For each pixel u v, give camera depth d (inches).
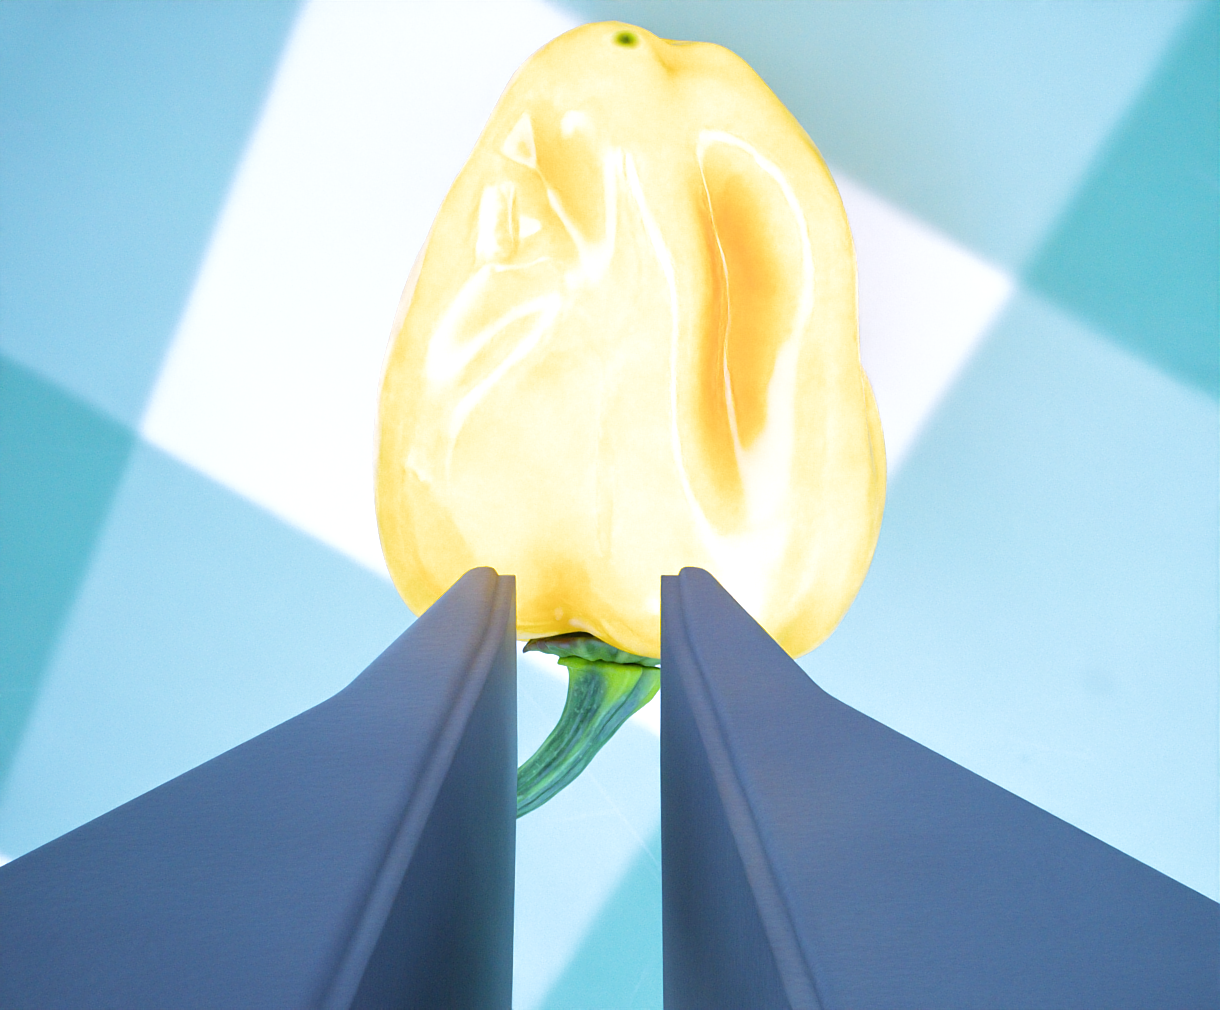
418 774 4.34
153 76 8.43
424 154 8.33
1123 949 3.57
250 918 3.63
